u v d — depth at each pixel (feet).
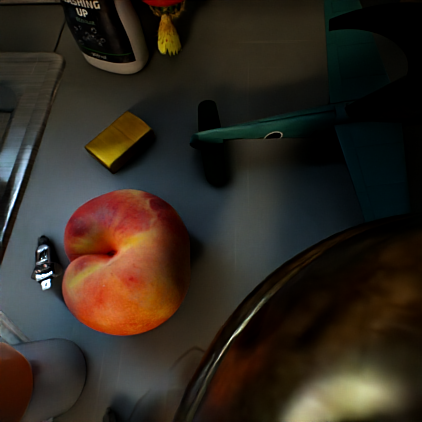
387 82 0.796
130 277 0.529
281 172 0.884
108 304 0.524
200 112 0.889
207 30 1.149
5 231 0.842
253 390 0.206
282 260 0.779
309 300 0.239
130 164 0.923
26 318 0.754
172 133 0.962
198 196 0.866
